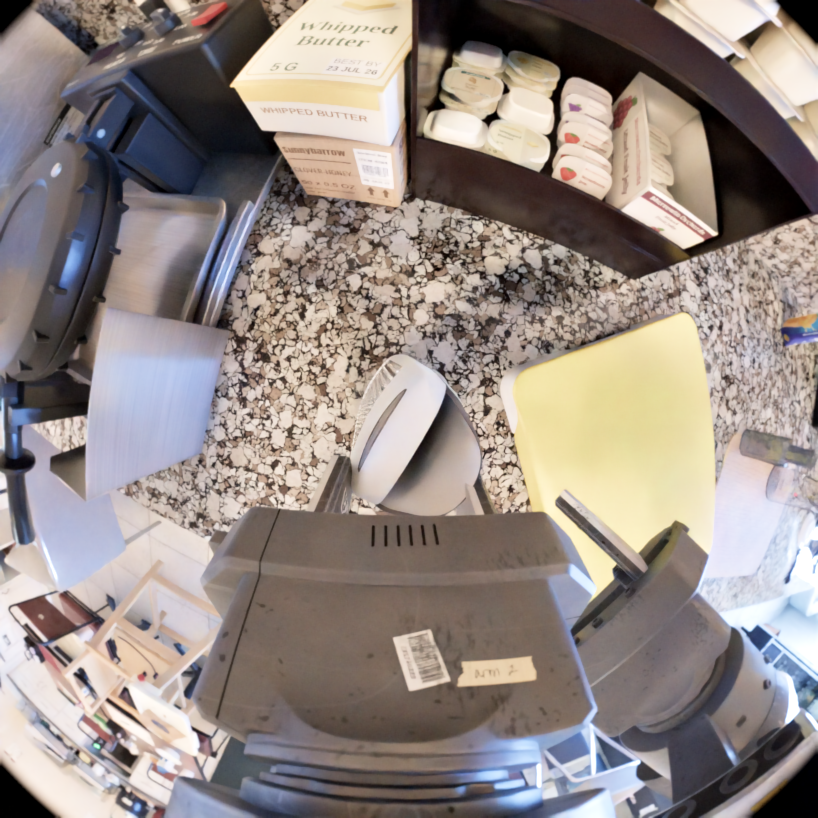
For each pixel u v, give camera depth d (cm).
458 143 21.1
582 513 13.9
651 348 26.8
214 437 32.6
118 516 131.6
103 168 12.9
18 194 10.7
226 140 24.4
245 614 5.8
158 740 63.7
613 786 47.6
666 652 8.5
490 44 18.4
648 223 20.3
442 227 30.4
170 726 61.5
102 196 13.3
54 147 10.5
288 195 30.2
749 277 29.4
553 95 22.3
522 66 18.6
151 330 19.7
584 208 22.1
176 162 23.2
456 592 6.8
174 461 27.5
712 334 30.5
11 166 11.3
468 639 5.6
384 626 5.9
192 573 132.6
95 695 63.1
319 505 11.1
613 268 29.9
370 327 31.4
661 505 28.1
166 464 26.2
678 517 28.3
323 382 31.9
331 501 11.6
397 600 6.6
